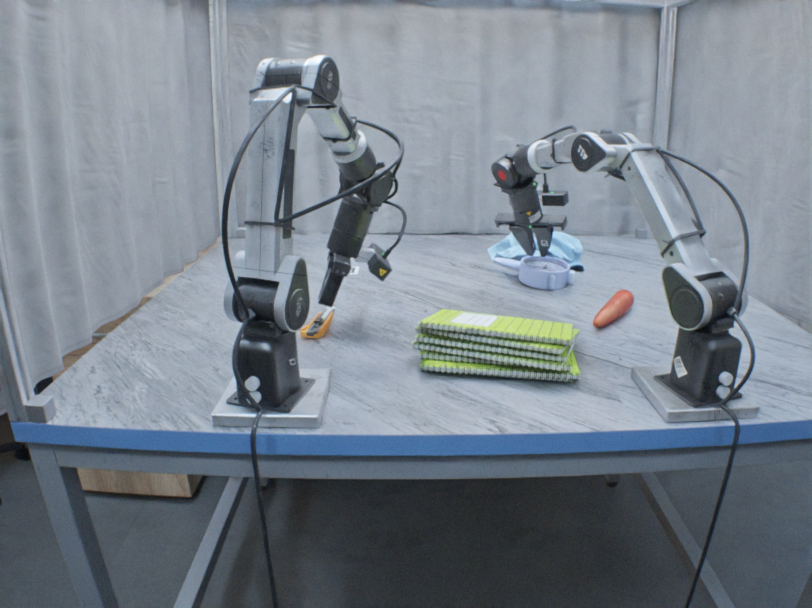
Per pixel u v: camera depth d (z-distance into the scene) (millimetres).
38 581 1470
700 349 720
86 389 793
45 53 791
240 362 707
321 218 1739
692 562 1315
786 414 725
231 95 1615
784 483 1920
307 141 1662
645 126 1650
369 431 709
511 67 1604
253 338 714
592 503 1886
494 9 1563
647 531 1739
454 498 1929
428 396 795
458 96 1640
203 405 762
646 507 1852
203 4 1473
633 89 1626
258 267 709
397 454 712
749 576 1514
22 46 734
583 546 1691
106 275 1029
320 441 705
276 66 714
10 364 671
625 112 1644
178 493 1850
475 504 1898
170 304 1143
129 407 749
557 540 1721
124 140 1071
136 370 857
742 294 724
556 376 821
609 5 1543
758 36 1144
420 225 1739
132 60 1097
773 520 1736
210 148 1593
